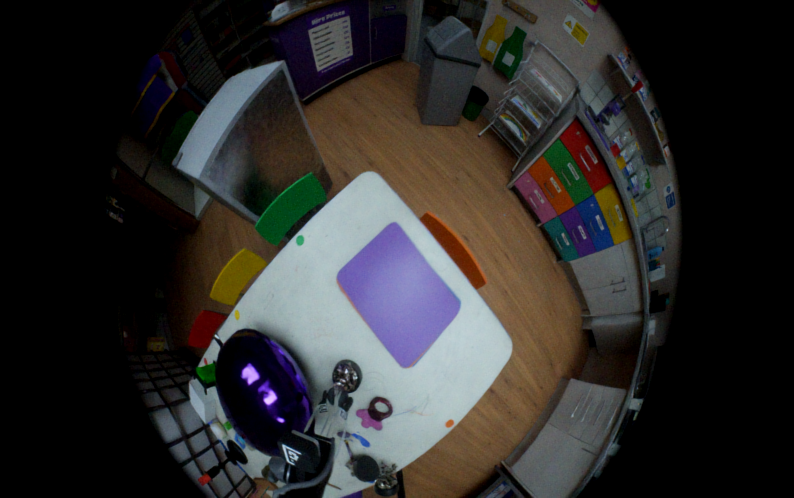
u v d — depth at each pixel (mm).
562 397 669
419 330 432
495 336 439
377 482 255
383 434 350
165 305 730
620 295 486
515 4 431
